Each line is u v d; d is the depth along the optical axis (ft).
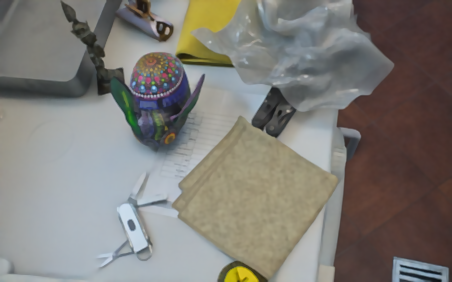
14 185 1.572
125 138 1.615
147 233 1.426
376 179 4.293
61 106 1.723
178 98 1.464
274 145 1.473
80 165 1.581
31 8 2.012
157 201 1.475
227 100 1.643
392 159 4.376
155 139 1.452
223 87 1.678
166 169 1.530
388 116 4.619
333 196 2.029
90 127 1.657
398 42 5.078
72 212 1.494
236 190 1.432
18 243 1.461
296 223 1.357
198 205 1.422
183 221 1.417
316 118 1.564
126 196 1.500
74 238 1.447
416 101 4.668
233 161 1.485
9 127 1.701
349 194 4.250
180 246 1.392
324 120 1.556
